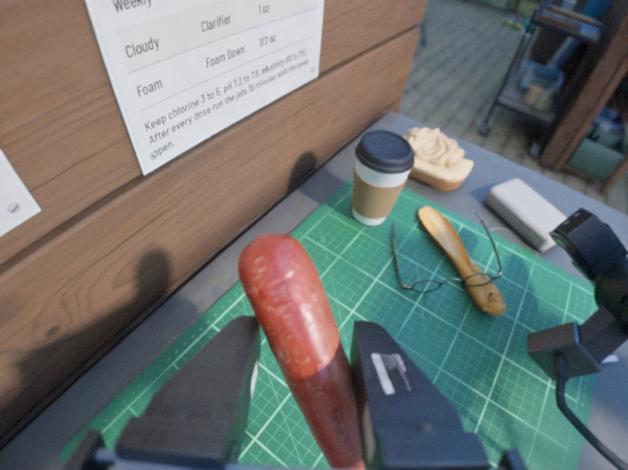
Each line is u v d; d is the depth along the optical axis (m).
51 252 0.219
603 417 0.282
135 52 0.200
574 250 0.257
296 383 0.157
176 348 0.305
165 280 0.343
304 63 0.353
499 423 0.276
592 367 0.236
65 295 0.246
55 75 0.170
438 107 2.554
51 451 0.241
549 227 0.406
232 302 0.341
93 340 0.294
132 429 0.100
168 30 0.210
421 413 0.120
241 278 0.166
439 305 0.352
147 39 0.202
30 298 0.220
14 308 0.213
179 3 0.206
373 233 0.414
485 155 0.552
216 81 0.267
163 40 0.211
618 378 0.307
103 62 0.189
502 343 0.327
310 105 0.411
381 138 0.363
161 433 0.100
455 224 0.434
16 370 0.234
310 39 0.340
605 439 0.268
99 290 0.273
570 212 0.472
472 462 0.094
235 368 0.138
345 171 0.496
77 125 0.195
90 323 0.281
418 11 0.543
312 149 0.473
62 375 0.279
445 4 4.985
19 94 0.159
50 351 0.256
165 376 0.287
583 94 1.735
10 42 0.144
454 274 0.380
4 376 0.227
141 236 0.286
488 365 0.311
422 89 2.746
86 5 0.163
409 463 0.094
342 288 0.360
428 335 0.329
